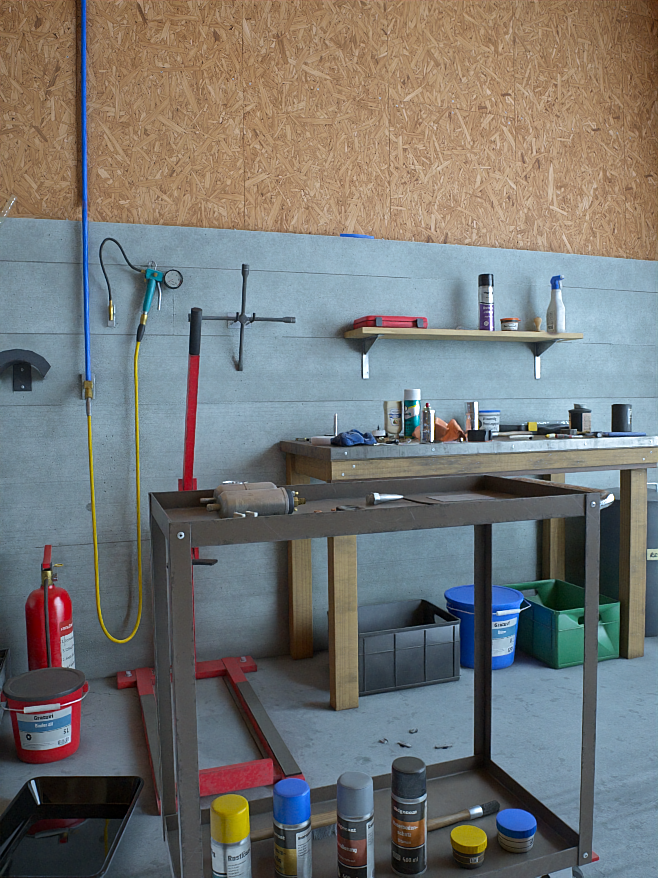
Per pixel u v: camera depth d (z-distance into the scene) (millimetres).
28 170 2449
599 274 3151
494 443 2309
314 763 1883
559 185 3180
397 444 2258
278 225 2756
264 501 1183
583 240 3234
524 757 1888
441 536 2936
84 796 1686
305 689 2392
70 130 2489
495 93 3053
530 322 3038
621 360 3210
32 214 2460
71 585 2461
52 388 2416
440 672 2414
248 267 2482
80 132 2500
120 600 2518
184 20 2603
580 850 1230
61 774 1826
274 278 2658
